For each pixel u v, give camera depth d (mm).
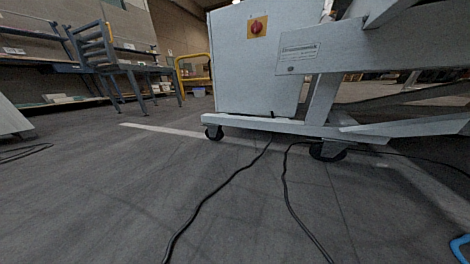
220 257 283
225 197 428
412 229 318
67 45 2334
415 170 508
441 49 250
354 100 1966
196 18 8445
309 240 305
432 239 297
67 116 1759
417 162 553
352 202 392
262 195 429
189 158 657
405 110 756
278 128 582
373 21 238
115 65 1311
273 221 350
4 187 517
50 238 333
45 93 2227
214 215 372
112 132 1075
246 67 595
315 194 424
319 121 495
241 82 639
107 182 519
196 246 304
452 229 314
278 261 273
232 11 514
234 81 652
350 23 283
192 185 484
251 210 382
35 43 2050
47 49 2158
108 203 426
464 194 401
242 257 281
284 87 567
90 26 1154
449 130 331
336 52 314
